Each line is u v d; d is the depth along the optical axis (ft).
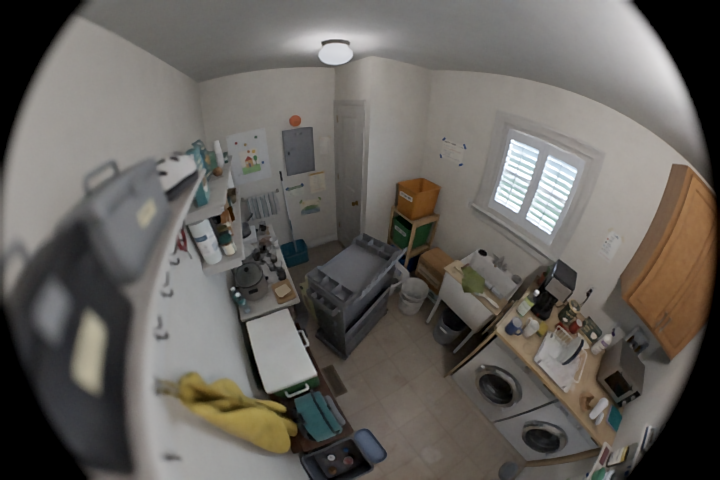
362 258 5.213
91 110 0.443
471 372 4.333
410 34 2.449
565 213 3.346
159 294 0.726
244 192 7.246
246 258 6.036
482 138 4.934
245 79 4.978
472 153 5.440
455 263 5.538
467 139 5.408
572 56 0.930
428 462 3.061
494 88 3.887
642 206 1.270
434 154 6.827
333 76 6.366
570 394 1.661
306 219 9.426
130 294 0.639
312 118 7.018
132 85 0.974
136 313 0.568
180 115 2.895
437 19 1.654
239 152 6.312
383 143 6.216
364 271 4.851
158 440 0.218
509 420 3.021
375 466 3.121
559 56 1.157
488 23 1.311
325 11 1.672
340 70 5.899
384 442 3.728
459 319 6.268
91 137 0.543
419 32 2.284
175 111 2.585
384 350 6.203
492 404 3.632
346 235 9.966
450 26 1.776
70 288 0.184
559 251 3.638
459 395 4.674
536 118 3.251
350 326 5.235
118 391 0.228
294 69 5.574
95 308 0.295
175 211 1.358
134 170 0.740
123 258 0.611
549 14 0.514
